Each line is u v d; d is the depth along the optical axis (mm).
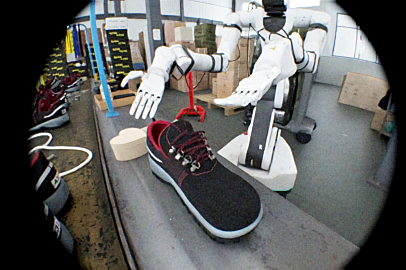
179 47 631
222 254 229
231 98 372
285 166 1012
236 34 861
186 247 239
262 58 395
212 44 5197
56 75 2361
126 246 224
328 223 1021
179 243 244
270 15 777
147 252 229
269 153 1007
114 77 1314
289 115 2366
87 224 263
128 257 209
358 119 2856
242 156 1062
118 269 201
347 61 6021
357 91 3617
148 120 721
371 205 1103
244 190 252
